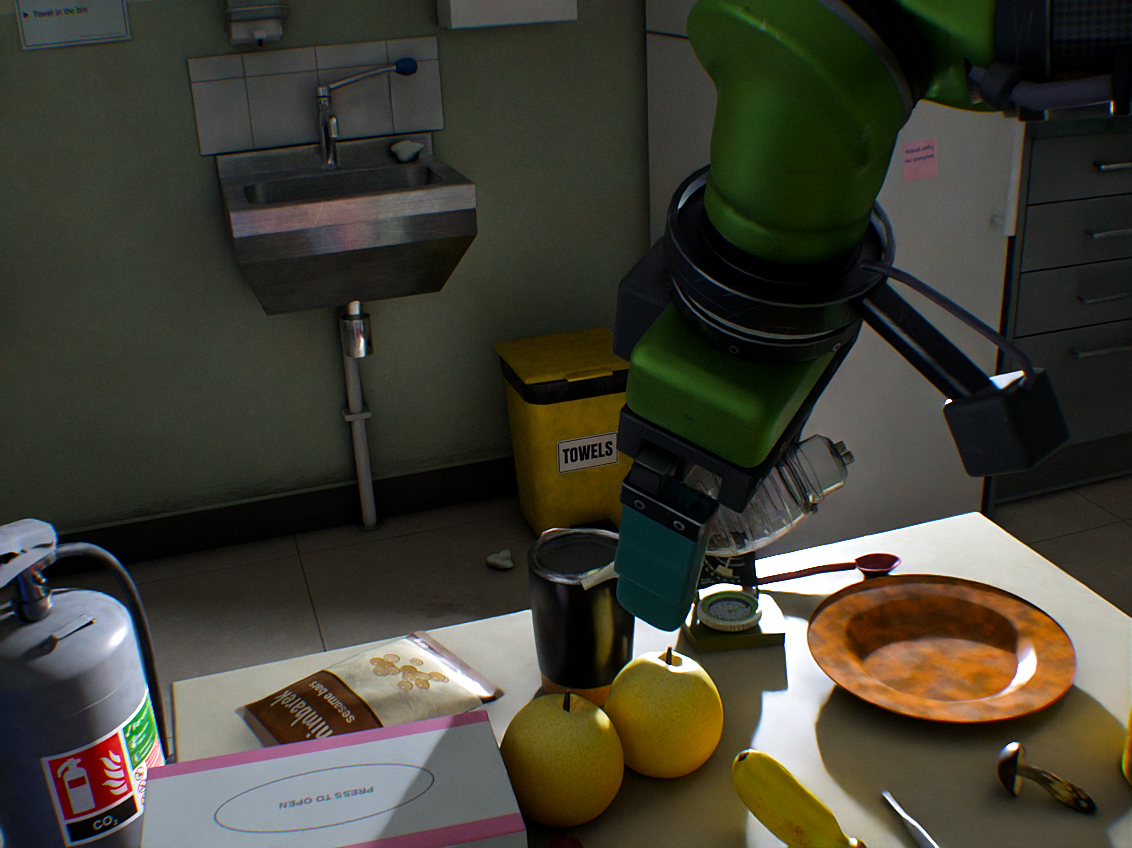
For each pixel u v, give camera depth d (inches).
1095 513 105.10
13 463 98.77
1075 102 10.24
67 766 49.03
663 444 14.90
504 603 96.30
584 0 99.85
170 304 98.25
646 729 30.88
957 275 91.81
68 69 89.17
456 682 34.77
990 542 43.13
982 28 10.42
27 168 90.80
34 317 95.06
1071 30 10.15
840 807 30.58
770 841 29.58
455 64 98.48
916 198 88.09
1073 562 97.37
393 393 107.44
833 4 10.67
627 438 15.25
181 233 96.44
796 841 28.75
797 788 29.04
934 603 38.71
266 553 105.97
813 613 38.05
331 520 109.87
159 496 103.96
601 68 102.50
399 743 29.08
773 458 15.07
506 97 100.85
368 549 105.85
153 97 91.92
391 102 97.78
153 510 104.24
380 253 87.88
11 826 50.52
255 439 104.89
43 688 47.44
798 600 40.20
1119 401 104.93
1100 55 10.17
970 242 91.08
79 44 88.77
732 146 12.45
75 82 89.67
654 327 14.37
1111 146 94.50
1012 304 97.04
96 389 98.81
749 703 35.01
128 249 95.54
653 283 15.30
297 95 95.20
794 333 13.40
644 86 104.31
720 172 12.87
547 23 99.60
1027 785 30.85
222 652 91.24
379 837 25.97
